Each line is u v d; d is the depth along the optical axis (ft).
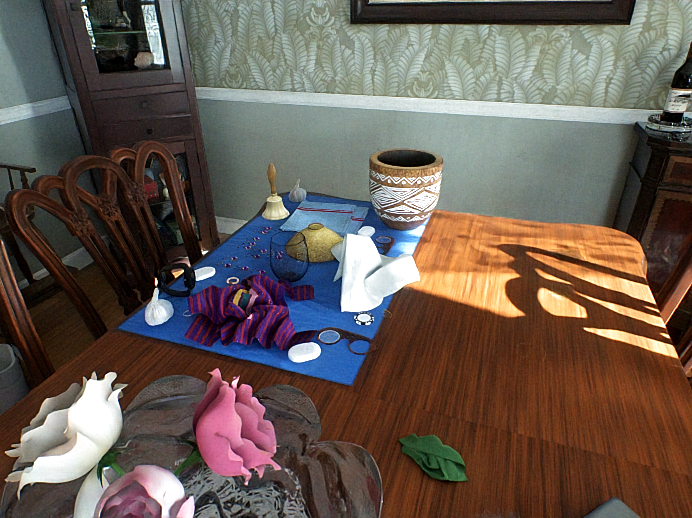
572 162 7.203
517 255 3.845
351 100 7.858
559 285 3.434
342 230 4.253
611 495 1.975
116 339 2.926
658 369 2.645
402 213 4.045
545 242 4.047
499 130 7.338
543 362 2.704
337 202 4.893
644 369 2.646
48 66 7.647
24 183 6.310
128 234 4.113
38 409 2.425
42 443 1.113
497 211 7.956
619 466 2.097
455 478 2.017
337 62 7.678
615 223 7.186
